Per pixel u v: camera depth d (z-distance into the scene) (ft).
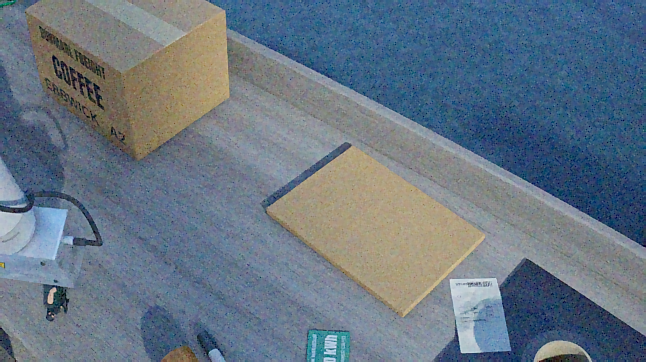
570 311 3.265
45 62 3.950
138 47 3.538
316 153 3.920
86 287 3.270
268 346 3.114
